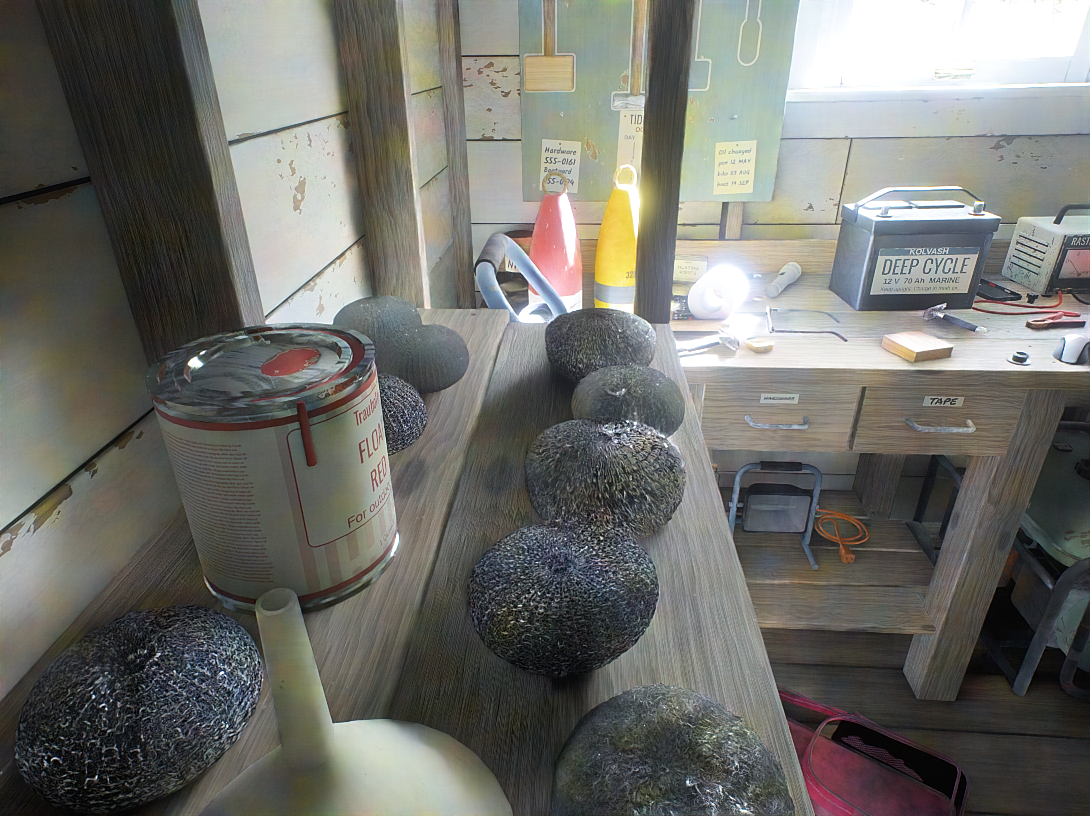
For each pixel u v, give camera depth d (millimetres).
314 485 343
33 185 458
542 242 1389
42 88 465
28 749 270
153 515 588
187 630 303
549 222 1374
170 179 501
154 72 469
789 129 1747
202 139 488
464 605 376
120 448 545
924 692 1681
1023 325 1461
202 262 528
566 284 1418
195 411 315
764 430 1369
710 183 1726
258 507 338
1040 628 1520
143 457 573
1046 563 1658
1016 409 1317
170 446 338
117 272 540
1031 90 1643
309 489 342
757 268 1810
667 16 626
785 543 1876
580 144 1702
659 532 431
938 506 2236
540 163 1728
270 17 786
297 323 408
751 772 249
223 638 309
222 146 514
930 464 1997
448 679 332
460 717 313
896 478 1986
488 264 933
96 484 519
